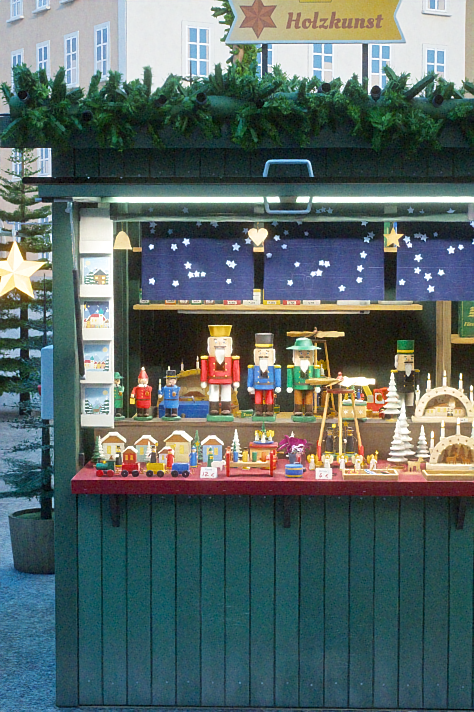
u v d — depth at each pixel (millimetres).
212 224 5656
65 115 5043
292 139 5055
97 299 5499
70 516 5456
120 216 5476
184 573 5463
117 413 5896
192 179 4281
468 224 5621
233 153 5345
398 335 7745
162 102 4936
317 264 5656
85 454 6041
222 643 5478
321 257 5656
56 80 5023
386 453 5814
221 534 5448
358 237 5640
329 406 7785
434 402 5862
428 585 5434
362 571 5440
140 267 7767
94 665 5500
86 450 6039
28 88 4987
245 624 5469
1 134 5066
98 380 5498
